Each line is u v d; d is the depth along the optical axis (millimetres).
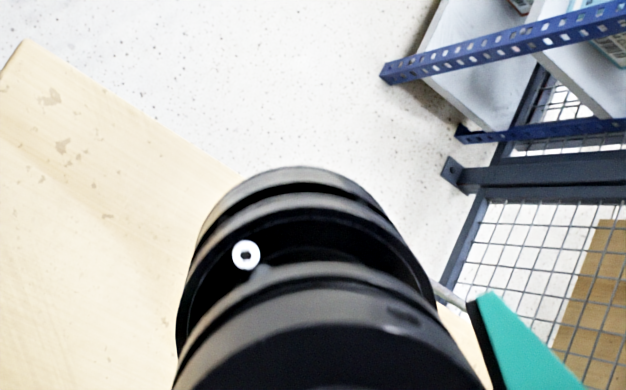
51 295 469
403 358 98
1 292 455
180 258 513
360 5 1674
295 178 176
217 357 98
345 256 150
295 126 1585
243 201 171
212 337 107
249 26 1533
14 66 460
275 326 98
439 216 1785
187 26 1464
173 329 510
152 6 1428
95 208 484
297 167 190
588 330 1332
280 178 178
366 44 1682
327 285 114
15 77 460
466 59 1456
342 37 1649
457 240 1701
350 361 97
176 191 512
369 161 1682
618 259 1363
